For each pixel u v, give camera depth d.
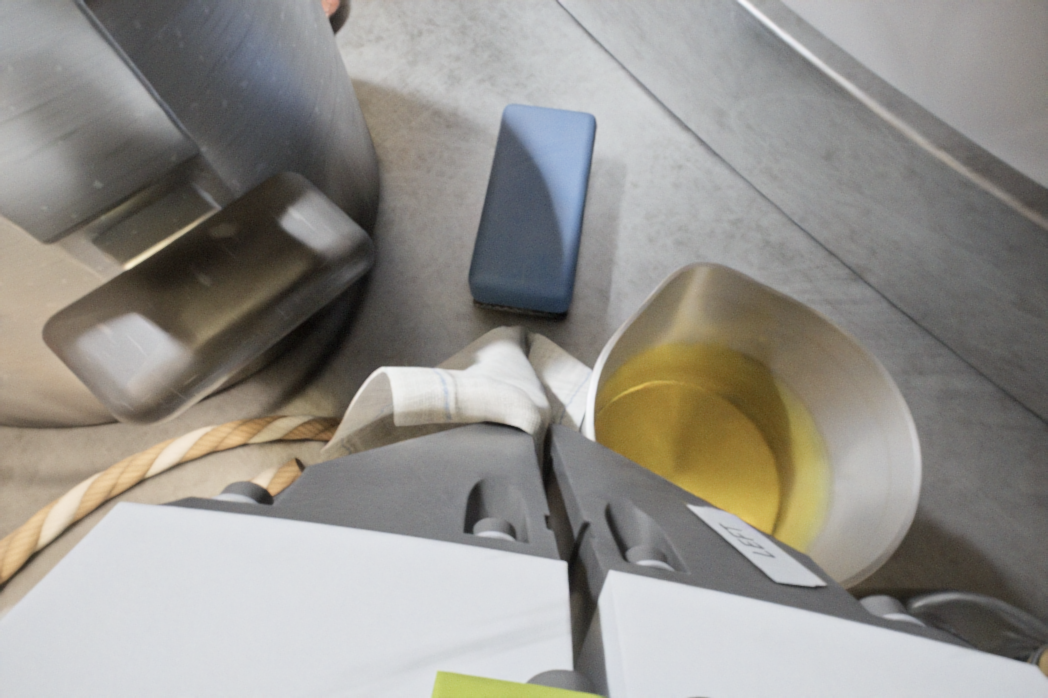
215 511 0.062
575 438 0.119
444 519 0.070
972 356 0.285
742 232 0.318
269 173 0.217
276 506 0.066
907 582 0.257
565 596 0.059
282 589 0.053
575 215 0.287
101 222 0.171
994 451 0.276
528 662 0.052
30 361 0.216
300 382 0.287
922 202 0.259
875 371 0.180
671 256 0.313
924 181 0.253
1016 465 0.274
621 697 0.053
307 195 0.176
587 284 0.307
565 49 0.364
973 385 0.287
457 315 0.300
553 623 0.056
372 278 0.308
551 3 0.377
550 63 0.361
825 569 0.175
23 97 0.124
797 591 0.072
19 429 0.280
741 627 0.061
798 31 0.266
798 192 0.305
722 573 0.072
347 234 0.171
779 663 0.058
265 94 0.203
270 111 0.208
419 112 0.347
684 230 0.319
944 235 0.260
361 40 0.366
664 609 0.060
